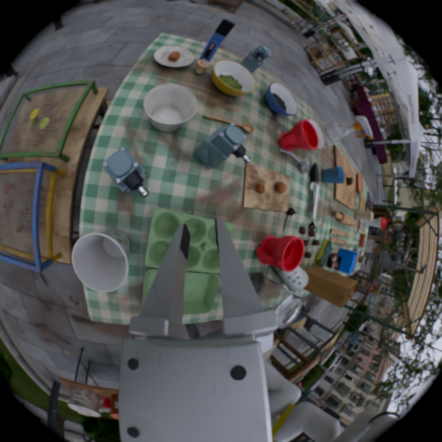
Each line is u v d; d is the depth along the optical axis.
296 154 0.401
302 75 1.364
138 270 0.265
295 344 1.492
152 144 0.241
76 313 0.714
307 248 0.487
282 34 1.093
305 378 2.263
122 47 0.467
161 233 0.260
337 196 0.530
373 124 2.250
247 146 0.325
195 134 0.271
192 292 0.318
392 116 1.620
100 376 0.776
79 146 0.336
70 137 0.307
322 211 0.504
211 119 0.278
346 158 0.568
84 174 0.676
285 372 1.168
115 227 0.237
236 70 0.245
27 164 0.157
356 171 0.703
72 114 0.241
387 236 2.204
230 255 0.106
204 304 0.323
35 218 0.202
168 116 0.238
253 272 0.387
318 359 1.186
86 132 0.335
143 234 0.261
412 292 1.568
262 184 0.333
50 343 0.529
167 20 0.470
